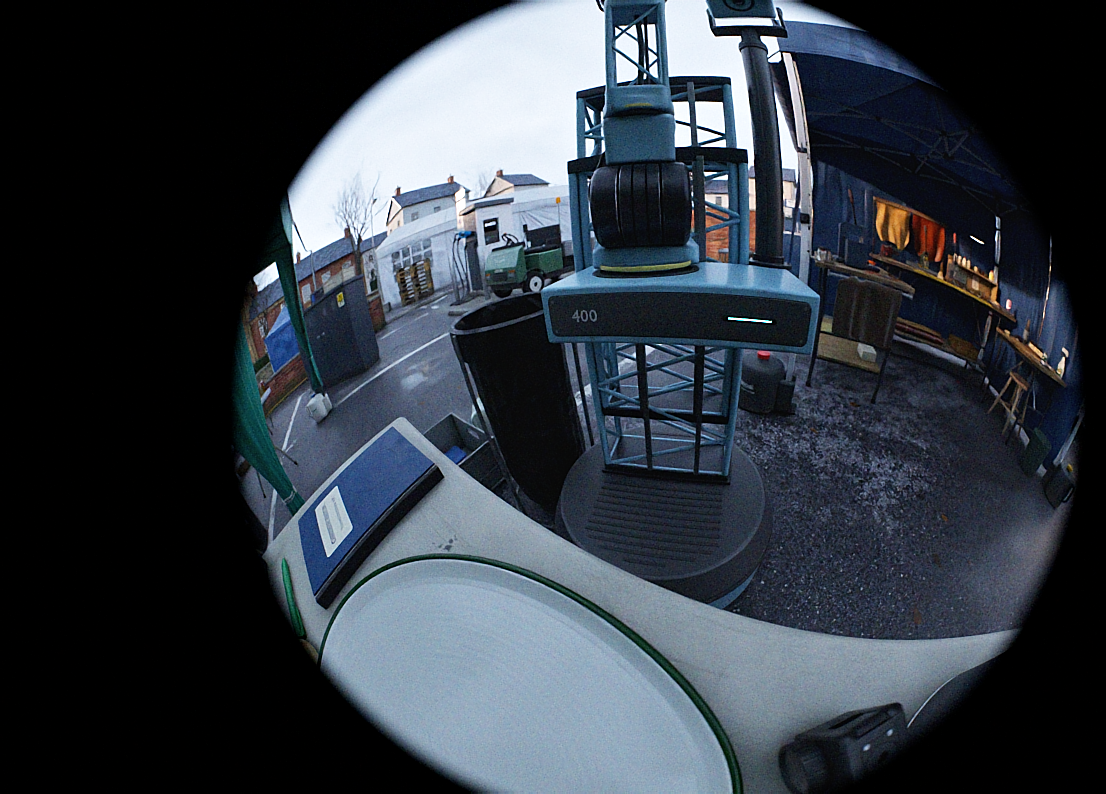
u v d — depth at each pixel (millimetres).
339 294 1878
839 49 322
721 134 424
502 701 77
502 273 3841
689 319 359
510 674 92
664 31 149
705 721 72
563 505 735
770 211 427
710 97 358
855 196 2042
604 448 795
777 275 405
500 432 832
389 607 102
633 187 320
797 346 351
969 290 1542
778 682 94
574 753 58
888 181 1713
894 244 2084
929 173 1333
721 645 119
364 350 2493
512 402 762
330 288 1821
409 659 77
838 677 86
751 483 774
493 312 870
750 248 5476
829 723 56
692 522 685
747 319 345
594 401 719
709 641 122
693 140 377
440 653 90
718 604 641
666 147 313
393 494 180
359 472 195
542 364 757
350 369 2402
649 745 66
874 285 1130
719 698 92
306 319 1688
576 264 543
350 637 64
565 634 118
